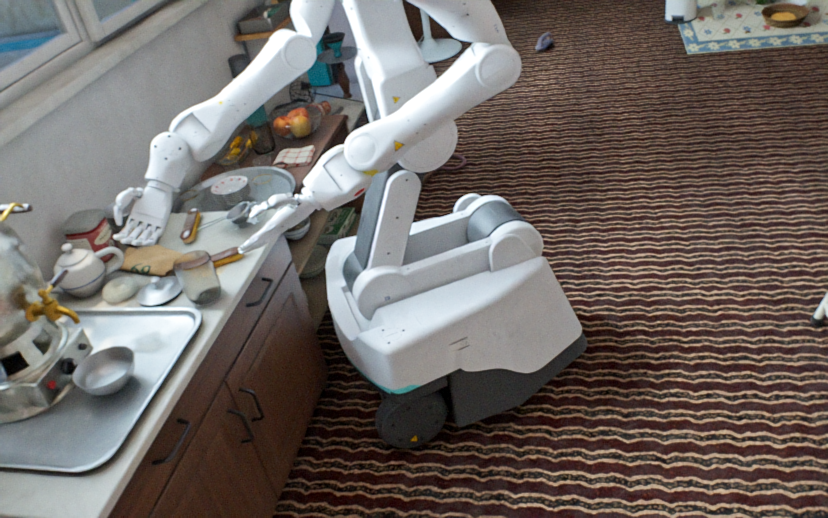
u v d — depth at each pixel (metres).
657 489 1.644
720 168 2.752
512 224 1.808
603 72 3.724
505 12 4.874
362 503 1.747
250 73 1.624
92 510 1.071
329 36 2.912
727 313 2.085
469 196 1.955
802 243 2.293
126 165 1.962
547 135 3.231
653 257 2.362
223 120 1.607
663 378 1.920
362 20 1.446
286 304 1.804
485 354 1.754
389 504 1.731
